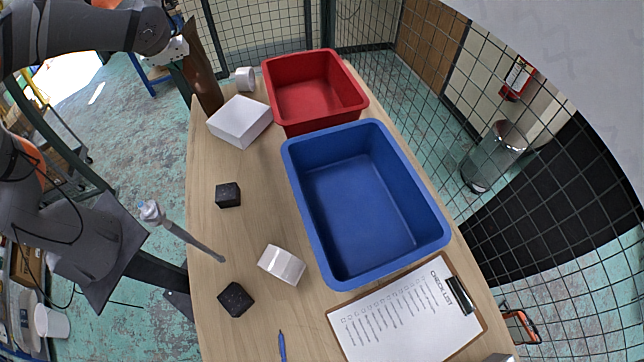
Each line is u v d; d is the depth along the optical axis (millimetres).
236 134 641
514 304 1171
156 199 1556
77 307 999
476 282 476
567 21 195
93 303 439
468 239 639
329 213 572
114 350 911
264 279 484
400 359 389
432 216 456
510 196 458
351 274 492
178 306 1149
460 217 1530
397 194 570
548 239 366
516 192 404
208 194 596
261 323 431
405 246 527
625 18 101
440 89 2170
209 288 463
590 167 258
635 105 135
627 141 160
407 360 387
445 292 464
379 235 542
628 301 939
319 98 809
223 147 687
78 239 410
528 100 1283
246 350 397
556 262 347
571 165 296
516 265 463
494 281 548
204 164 651
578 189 288
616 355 685
